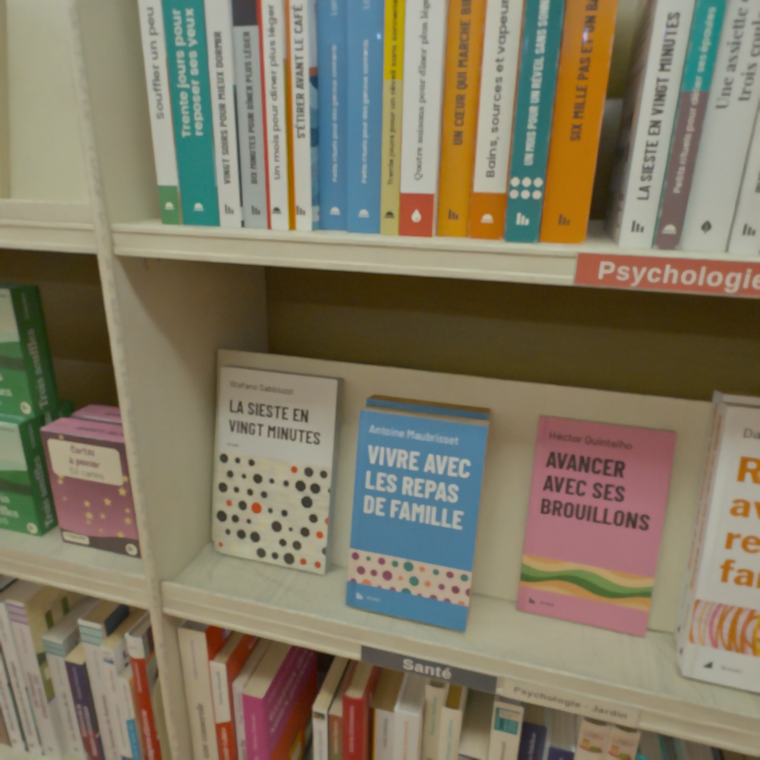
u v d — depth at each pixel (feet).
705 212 1.099
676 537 1.613
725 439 1.399
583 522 1.639
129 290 1.481
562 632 1.650
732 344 1.830
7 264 2.502
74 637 2.213
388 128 1.201
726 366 1.856
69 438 1.823
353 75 1.197
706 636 1.466
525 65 1.085
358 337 2.169
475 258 1.184
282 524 1.862
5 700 2.298
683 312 1.838
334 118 1.271
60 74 1.678
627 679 1.501
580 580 1.661
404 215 1.248
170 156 1.344
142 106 1.450
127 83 1.392
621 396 1.603
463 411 1.636
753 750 1.383
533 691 1.494
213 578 1.836
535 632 1.648
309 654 2.281
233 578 1.838
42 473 1.990
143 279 1.528
